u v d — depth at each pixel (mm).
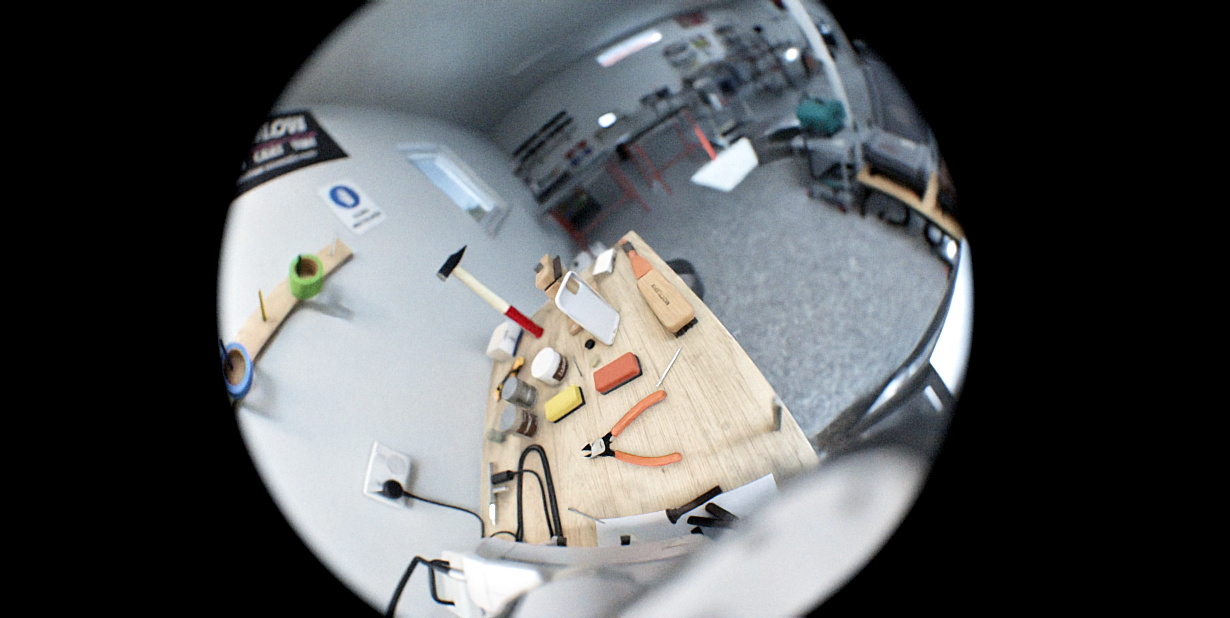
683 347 346
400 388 442
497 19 970
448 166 1738
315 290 287
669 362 347
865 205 753
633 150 5053
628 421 317
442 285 808
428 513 284
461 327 772
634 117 4586
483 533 316
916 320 382
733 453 208
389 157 865
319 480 128
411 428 402
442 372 590
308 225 331
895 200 470
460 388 610
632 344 419
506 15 977
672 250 1972
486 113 3233
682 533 176
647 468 263
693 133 3474
